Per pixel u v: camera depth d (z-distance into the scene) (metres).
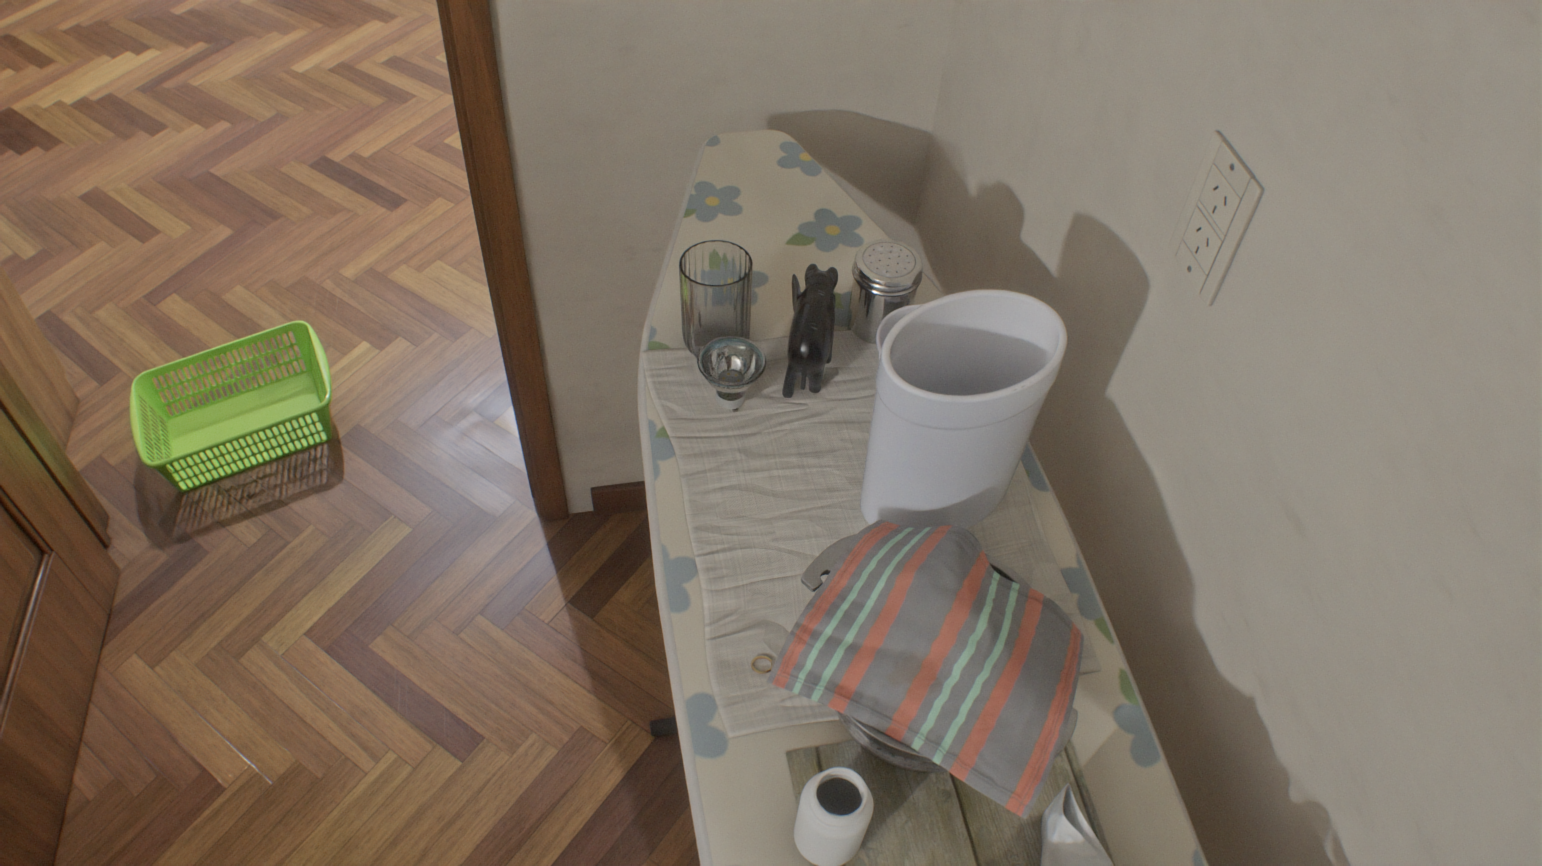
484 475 1.994
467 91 1.239
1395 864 0.658
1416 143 0.582
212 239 2.397
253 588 1.805
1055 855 0.692
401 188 2.537
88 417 2.032
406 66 2.895
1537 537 0.526
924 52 1.338
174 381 1.998
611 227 1.462
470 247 2.405
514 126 1.306
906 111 1.406
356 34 3.008
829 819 0.649
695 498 0.906
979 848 0.721
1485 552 0.565
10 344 1.794
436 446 2.032
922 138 1.446
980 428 0.776
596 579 1.861
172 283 2.296
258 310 2.250
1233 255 0.785
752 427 0.960
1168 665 0.961
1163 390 0.921
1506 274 0.529
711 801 0.738
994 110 1.215
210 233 2.411
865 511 0.893
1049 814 0.720
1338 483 0.695
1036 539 0.894
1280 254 0.730
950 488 0.831
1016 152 1.170
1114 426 1.023
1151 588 0.981
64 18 3.075
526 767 1.630
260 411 2.063
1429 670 0.618
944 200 1.426
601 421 1.769
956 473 0.816
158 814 1.528
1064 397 1.130
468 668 1.735
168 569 1.817
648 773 1.636
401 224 2.450
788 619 0.836
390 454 2.014
